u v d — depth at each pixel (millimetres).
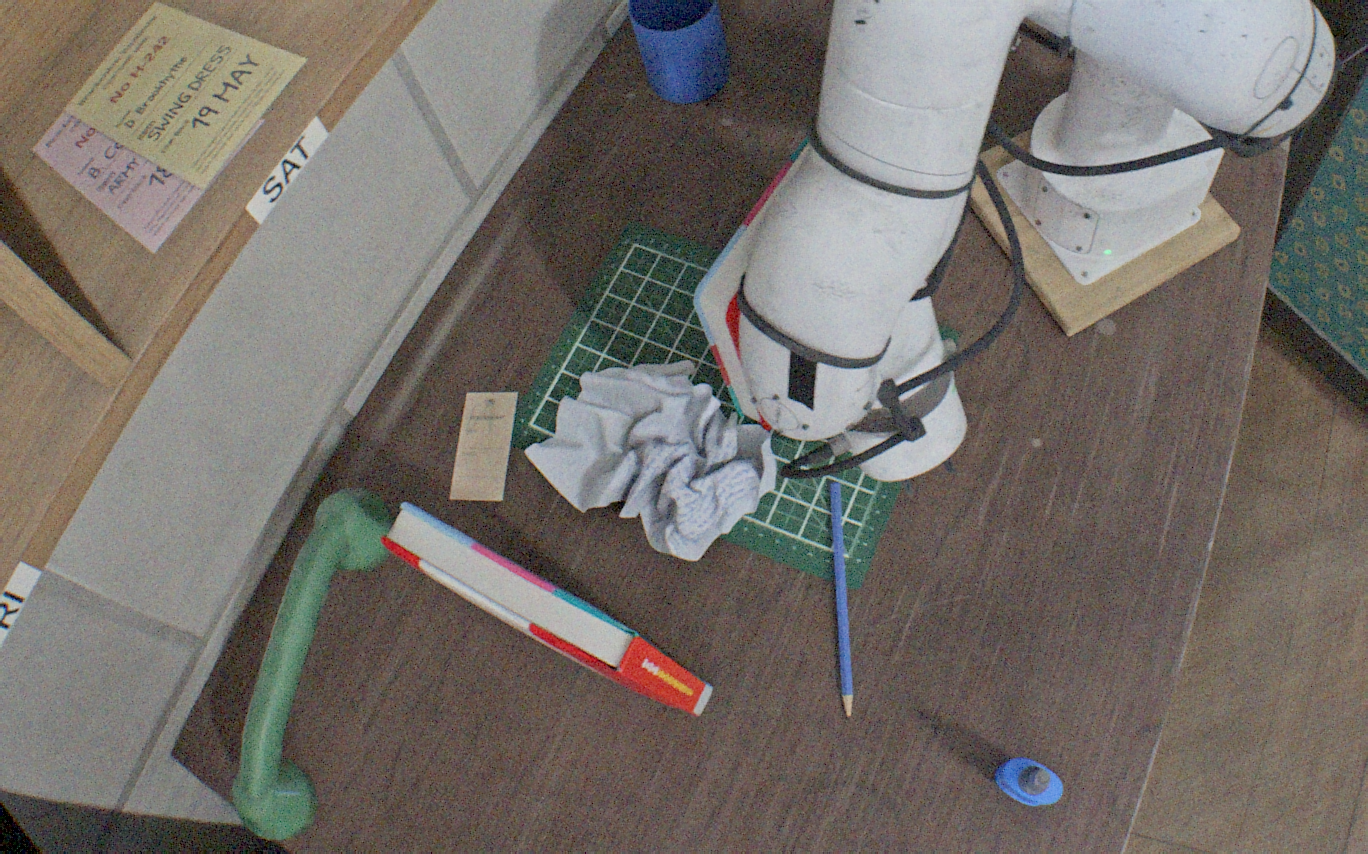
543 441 743
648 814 575
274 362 652
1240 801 1251
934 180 465
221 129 384
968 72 425
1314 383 1675
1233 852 1203
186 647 587
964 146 460
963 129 450
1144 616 657
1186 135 804
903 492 721
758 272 478
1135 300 816
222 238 354
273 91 397
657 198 886
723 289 602
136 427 527
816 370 488
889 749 606
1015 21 435
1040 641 650
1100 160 754
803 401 509
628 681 517
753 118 941
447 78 781
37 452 290
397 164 745
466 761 590
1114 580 675
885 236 461
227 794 551
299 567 542
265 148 380
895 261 463
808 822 574
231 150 377
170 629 571
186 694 586
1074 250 817
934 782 591
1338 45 1593
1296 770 1273
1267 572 1474
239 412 623
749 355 515
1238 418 748
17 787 425
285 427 675
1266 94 443
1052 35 988
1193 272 830
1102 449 737
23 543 268
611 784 587
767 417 538
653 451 692
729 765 598
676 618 663
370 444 739
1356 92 1253
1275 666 1378
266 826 456
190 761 562
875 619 663
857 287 456
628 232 861
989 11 414
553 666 638
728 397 767
